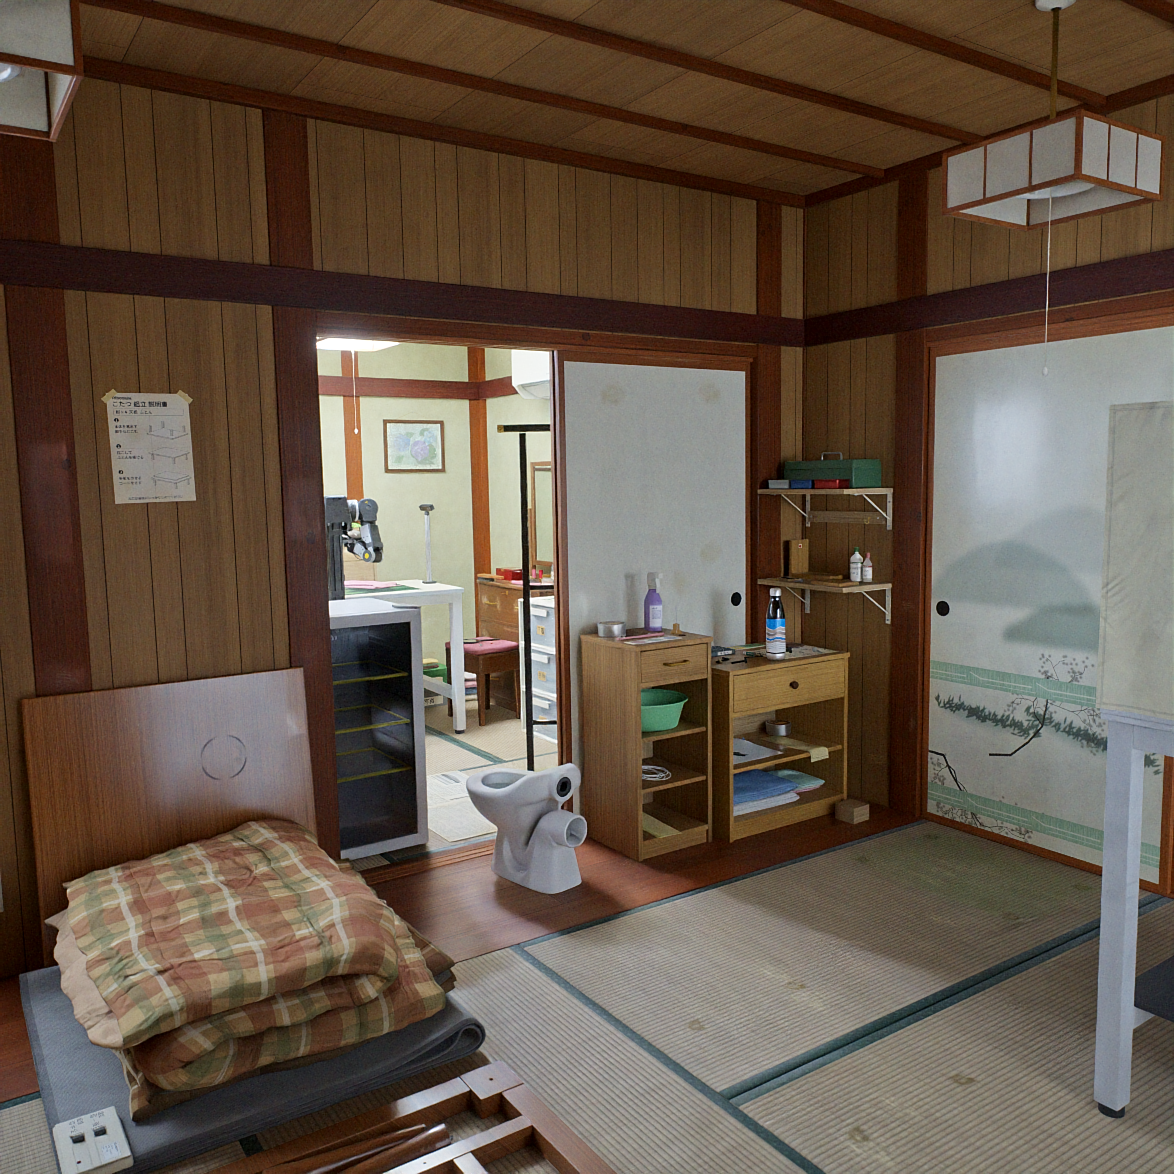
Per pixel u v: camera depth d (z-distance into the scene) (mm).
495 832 3750
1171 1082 2147
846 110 3024
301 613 3061
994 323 3410
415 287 3164
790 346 4088
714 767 3637
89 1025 2033
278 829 2812
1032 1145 1955
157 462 2808
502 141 3280
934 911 3006
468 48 2609
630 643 3401
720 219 3843
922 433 3680
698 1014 2454
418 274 3189
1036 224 2624
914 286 3660
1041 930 2869
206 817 2891
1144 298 2996
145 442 2787
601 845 3596
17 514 2632
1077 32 2580
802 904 3072
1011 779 3510
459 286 3246
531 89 2882
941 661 3714
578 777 3276
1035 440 3340
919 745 3810
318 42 2542
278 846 2685
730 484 4022
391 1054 2233
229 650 2959
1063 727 3334
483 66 2723
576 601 3660
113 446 2744
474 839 3681
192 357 2838
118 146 2693
